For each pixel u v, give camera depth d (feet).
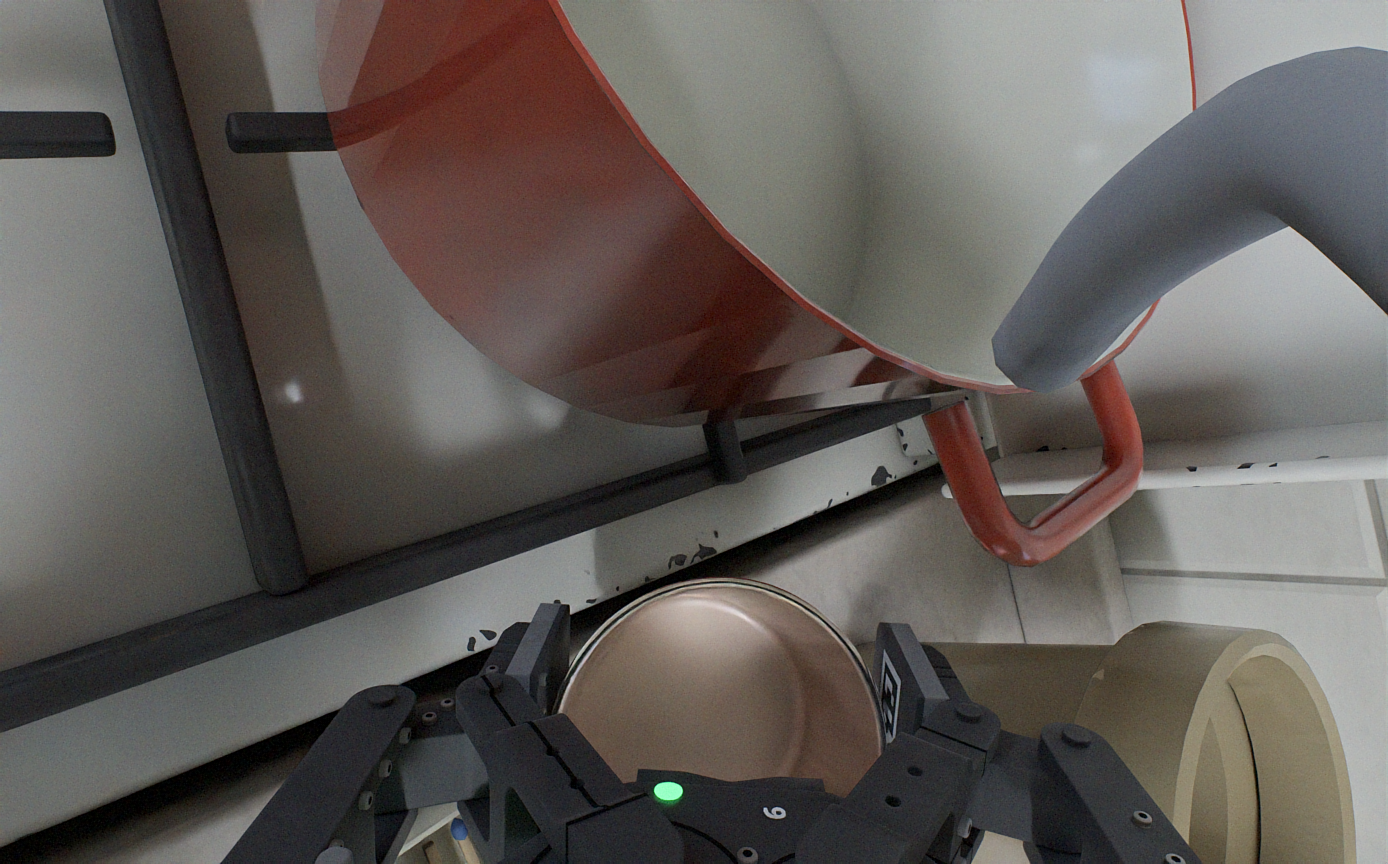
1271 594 1.059
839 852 0.331
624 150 0.386
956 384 0.476
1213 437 0.837
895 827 0.359
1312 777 0.798
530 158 0.442
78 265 0.674
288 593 0.647
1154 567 1.180
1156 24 0.765
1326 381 0.763
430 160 0.526
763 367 0.522
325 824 0.361
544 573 0.885
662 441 0.996
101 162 0.692
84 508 0.656
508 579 0.860
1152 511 1.165
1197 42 0.786
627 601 1.081
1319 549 1.003
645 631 0.773
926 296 0.901
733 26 0.949
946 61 0.951
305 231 0.783
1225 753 0.844
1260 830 0.835
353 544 0.774
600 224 0.447
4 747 0.609
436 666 0.808
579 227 0.461
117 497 0.670
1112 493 0.612
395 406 0.814
